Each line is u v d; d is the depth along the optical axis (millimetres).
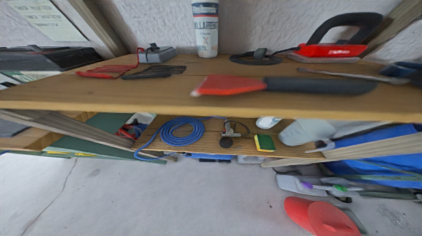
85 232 614
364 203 708
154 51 258
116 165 914
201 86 123
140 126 767
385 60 363
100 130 306
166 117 558
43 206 705
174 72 210
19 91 156
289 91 139
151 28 319
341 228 447
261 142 400
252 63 253
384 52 340
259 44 341
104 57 414
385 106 121
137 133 816
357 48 243
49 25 324
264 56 294
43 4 281
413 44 317
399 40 310
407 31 291
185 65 260
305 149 407
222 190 769
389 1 245
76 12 296
